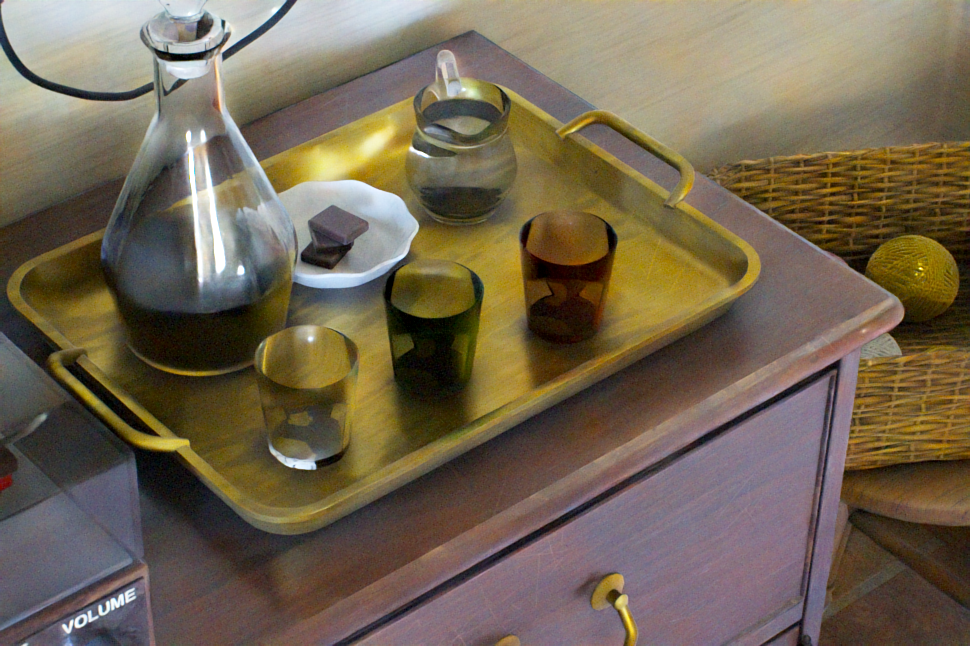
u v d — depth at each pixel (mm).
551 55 1794
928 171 1957
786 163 1930
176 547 1268
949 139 2190
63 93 1464
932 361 1737
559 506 1311
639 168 1555
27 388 1368
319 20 1618
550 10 1768
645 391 1378
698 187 1540
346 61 1655
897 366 1735
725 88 1956
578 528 1370
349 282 1422
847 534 2214
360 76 1639
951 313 1956
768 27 1954
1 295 1435
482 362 1389
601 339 1408
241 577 1251
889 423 1775
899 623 2309
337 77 1656
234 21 1569
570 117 1601
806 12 1978
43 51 1477
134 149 1566
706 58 1920
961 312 1958
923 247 1915
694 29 1891
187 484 1307
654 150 1501
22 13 1453
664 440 1352
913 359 1734
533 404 1326
